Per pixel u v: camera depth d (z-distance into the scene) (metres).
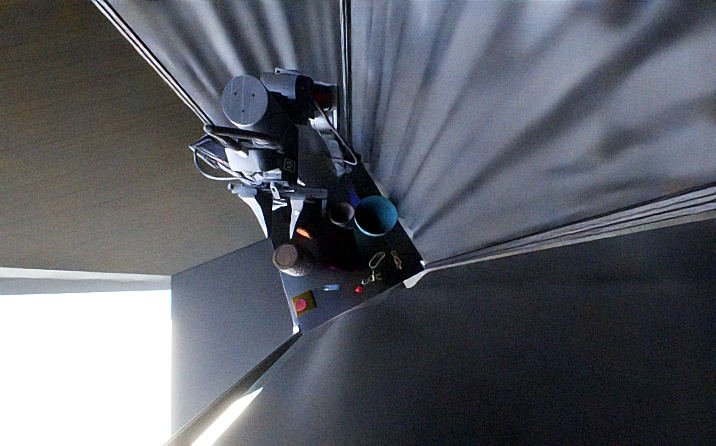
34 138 0.475
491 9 0.223
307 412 0.159
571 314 0.114
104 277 1.744
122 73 0.444
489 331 0.154
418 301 0.342
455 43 0.272
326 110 0.427
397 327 0.268
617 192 0.188
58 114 0.457
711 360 0.064
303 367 0.343
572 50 0.176
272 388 0.304
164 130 0.589
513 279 0.245
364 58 0.521
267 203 0.284
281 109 0.214
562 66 0.187
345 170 0.840
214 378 1.219
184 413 1.141
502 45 0.218
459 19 0.253
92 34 0.377
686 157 0.145
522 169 0.252
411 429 0.090
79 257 0.909
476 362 0.129
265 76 0.235
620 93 0.156
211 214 1.053
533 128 0.233
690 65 0.125
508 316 0.152
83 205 0.689
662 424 0.060
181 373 1.230
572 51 0.176
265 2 0.421
